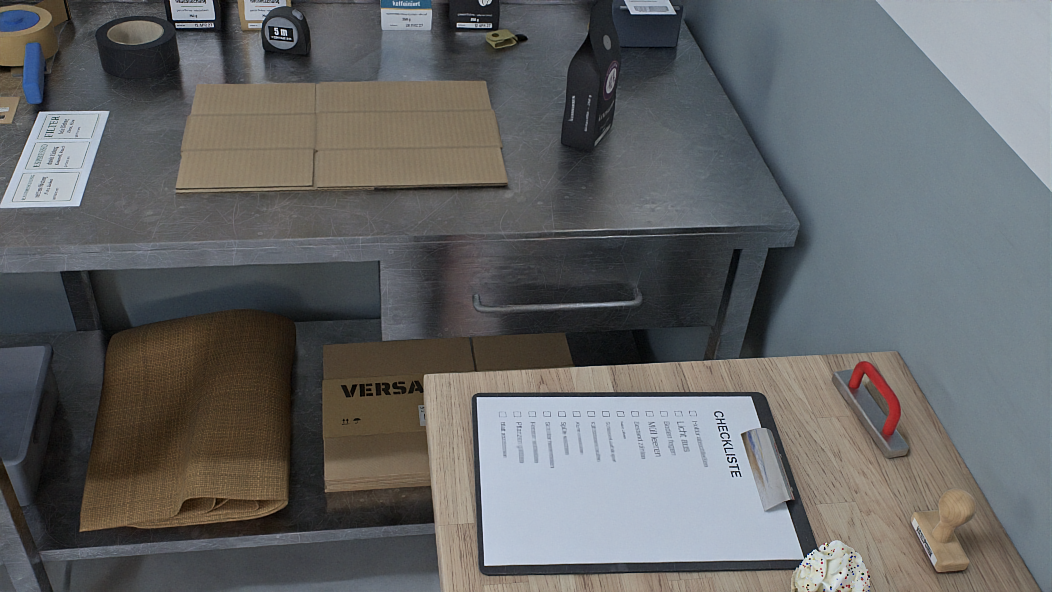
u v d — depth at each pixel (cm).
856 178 128.7
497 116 154.6
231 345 199.1
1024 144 95.7
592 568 93.8
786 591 93.6
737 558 95.5
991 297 101.7
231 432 182.9
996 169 100.1
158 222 129.3
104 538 173.5
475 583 92.1
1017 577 96.5
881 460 106.7
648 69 169.4
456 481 100.8
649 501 100.0
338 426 190.8
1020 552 98.7
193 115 147.8
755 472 103.3
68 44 162.8
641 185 143.0
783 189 151.3
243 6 167.6
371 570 198.0
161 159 140.0
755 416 109.7
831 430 109.5
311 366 207.9
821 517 100.4
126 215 129.9
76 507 177.9
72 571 193.4
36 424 181.2
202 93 152.6
